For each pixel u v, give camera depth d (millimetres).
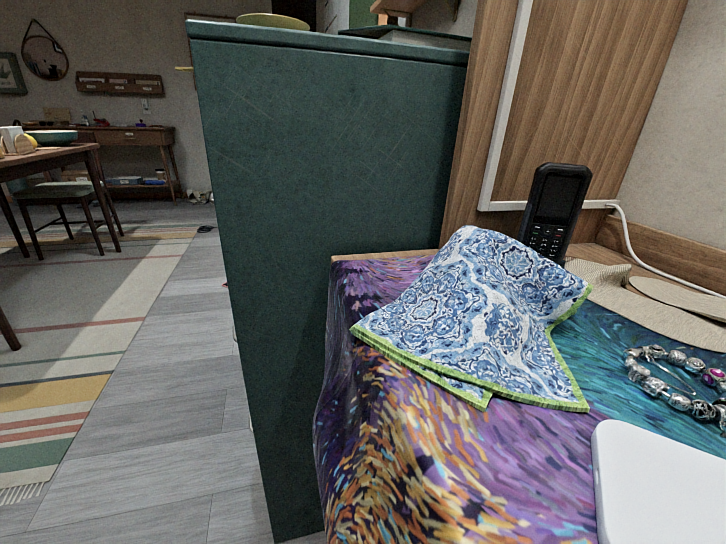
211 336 1423
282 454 593
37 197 1863
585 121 403
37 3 2649
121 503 789
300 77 332
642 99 412
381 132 381
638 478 149
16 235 1967
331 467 234
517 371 219
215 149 340
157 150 3413
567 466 163
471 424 186
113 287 1759
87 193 1982
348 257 406
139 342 1359
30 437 927
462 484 152
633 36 369
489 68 340
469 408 197
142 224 2755
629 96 404
